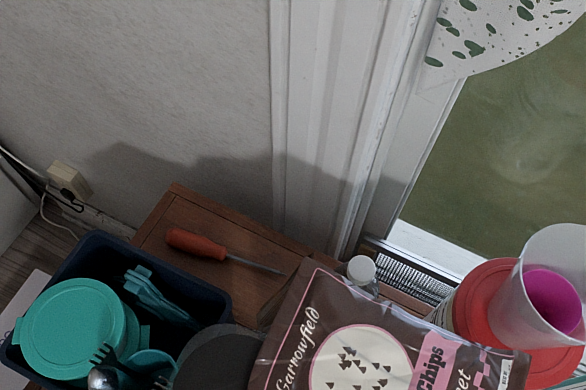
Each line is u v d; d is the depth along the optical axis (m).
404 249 0.874
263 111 0.639
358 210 0.774
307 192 0.729
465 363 0.378
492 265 0.508
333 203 0.710
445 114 0.575
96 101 0.853
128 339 0.618
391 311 0.402
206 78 0.638
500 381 0.378
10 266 1.547
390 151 0.665
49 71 0.843
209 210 0.791
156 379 0.663
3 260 1.554
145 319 0.704
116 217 1.451
